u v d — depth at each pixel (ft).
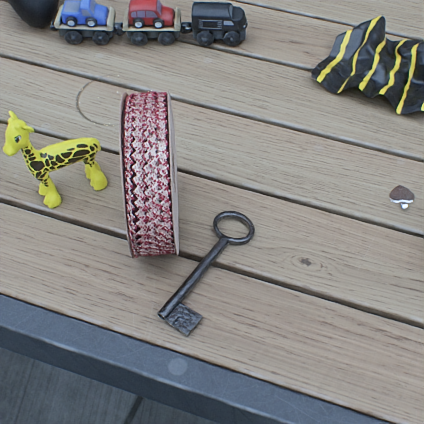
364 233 2.270
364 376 1.971
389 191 2.379
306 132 2.572
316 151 2.492
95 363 2.031
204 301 2.121
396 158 2.470
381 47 2.733
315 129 2.557
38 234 2.275
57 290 2.146
